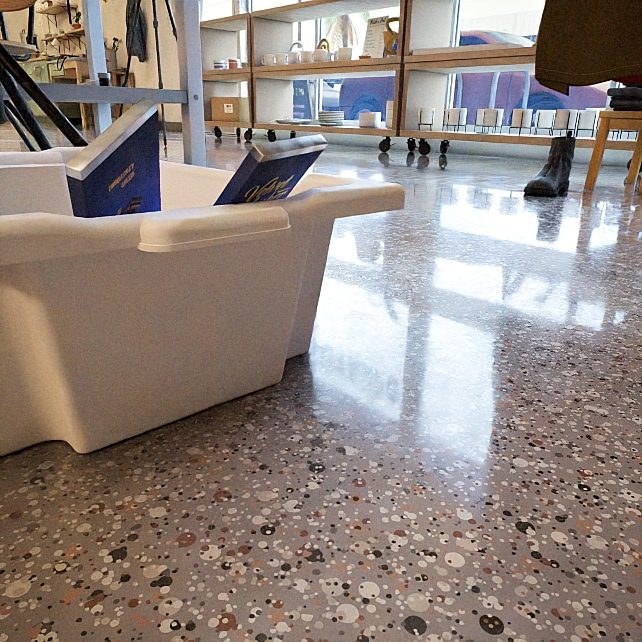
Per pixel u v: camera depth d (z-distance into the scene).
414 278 0.780
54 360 0.323
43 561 0.276
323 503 0.323
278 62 4.106
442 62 3.054
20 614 0.247
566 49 1.263
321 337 0.564
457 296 0.706
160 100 1.407
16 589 0.260
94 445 0.362
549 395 0.457
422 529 0.304
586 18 1.220
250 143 4.174
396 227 1.137
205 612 0.250
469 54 2.918
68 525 0.300
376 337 0.567
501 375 0.490
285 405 0.430
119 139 0.306
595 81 1.225
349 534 0.299
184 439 0.382
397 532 0.302
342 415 0.418
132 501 0.320
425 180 2.010
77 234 0.279
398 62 3.263
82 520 0.304
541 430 0.405
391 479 0.346
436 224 1.181
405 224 1.172
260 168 0.348
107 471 0.346
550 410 0.433
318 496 0.328
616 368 0.511
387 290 0.722
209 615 0.249
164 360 0.374
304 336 0.513
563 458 0.372
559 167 1.736
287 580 0.269
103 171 0.301
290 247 0.414
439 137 3.171
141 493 0.327
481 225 1.183
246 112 4.700
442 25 3.323
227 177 0.599
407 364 0.507
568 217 1.312
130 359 0.356
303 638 0.239
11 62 0.896
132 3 6.121
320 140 0.394
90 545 0.287
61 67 6.900
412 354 0.529
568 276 0.811
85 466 0.350
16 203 0.692
